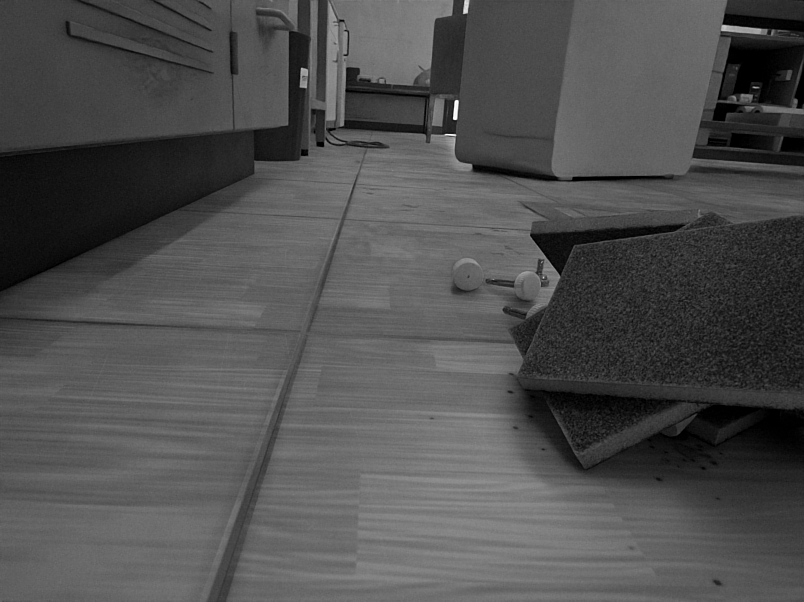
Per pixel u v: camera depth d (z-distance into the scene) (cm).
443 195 102.1
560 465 22.3
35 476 19.5
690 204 115.7
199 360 29.4
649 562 17.5
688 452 23.9
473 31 154.6
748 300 21.3
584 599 16.0
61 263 44.7
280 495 19.5
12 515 17.6
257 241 56.7
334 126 444.0
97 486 19.2
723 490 21.4
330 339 33.3
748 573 17.3
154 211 63.3
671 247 25.9
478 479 21.1
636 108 157.7
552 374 24.3
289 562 16.6
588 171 151.9
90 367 27.8
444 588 16.0
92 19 34.5
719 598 16.3
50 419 23.0
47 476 19.6
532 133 143.3
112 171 52.5
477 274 43.9
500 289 45.9
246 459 21.4
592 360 23.6
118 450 21.3
